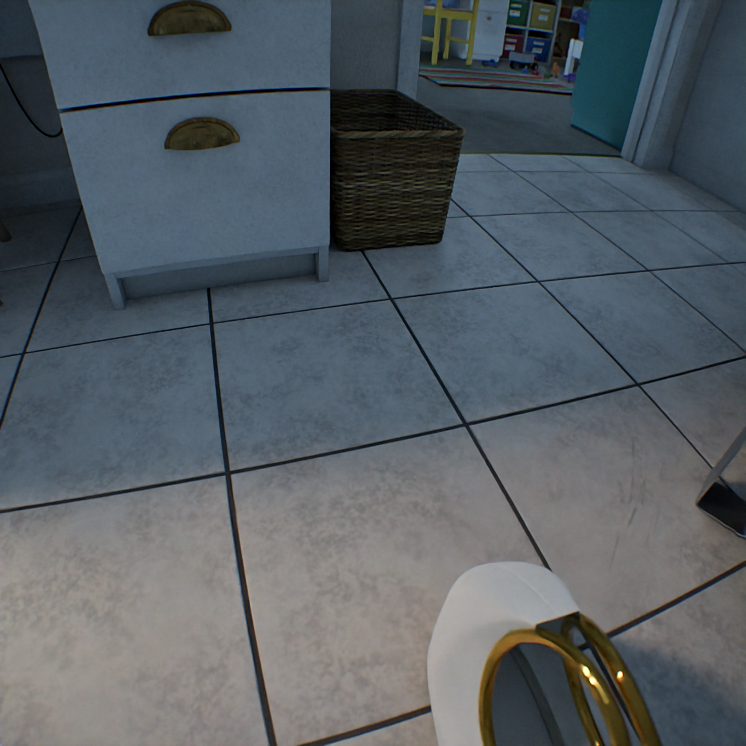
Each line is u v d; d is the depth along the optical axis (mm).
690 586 461
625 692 201
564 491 557
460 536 508
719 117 1387
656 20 1436
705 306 905
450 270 931
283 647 412
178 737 345
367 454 587
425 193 917
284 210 743
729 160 1393
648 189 1438
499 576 314
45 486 518
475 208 1175
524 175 1405
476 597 303
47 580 434
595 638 232
